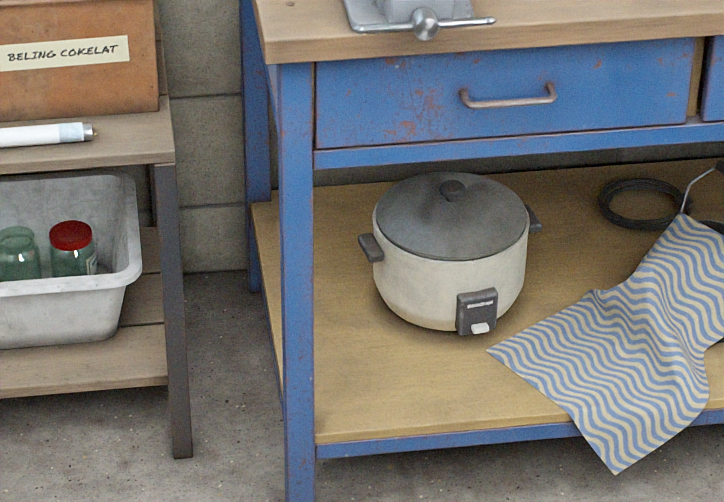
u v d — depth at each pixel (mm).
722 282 2870
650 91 2464
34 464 2951
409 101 2422
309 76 2378
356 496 2899
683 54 2438
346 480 2927
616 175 3268
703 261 2867
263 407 3063
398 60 2385
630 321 2873
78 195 3081
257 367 3143
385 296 2904
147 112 2719
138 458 2964
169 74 3104
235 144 3199
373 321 2939
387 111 2426
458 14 2332
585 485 2922
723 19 2379
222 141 3192
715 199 3212
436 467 2952
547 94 2445
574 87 2444
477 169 3298
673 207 3192
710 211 3183
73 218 3096
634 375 2837
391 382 2823
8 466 2947
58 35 2627
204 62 3100
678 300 2866
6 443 2989
